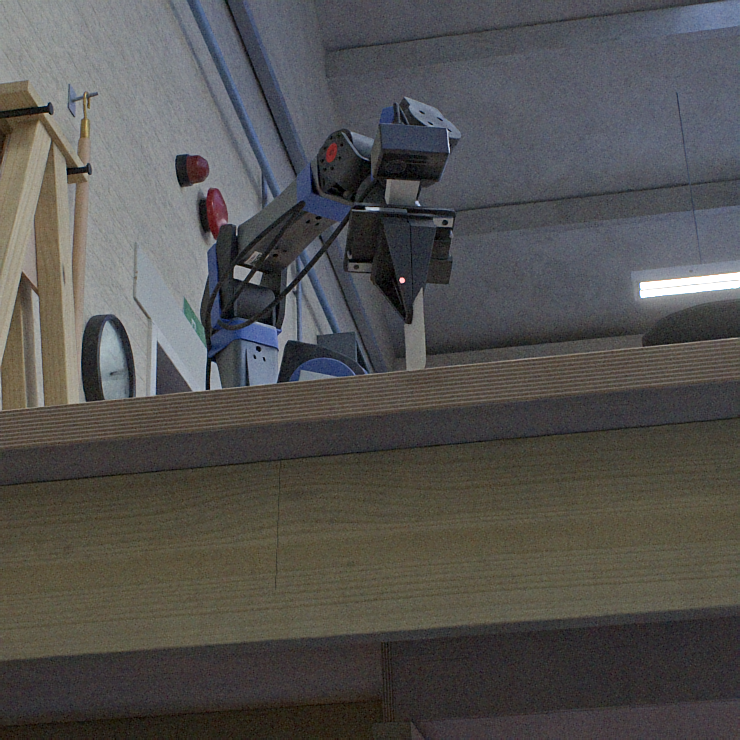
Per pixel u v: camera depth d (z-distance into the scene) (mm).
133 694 1698
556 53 6917
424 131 1381
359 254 1428
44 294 2534
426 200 7834
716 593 920
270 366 1649
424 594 951
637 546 940
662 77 7201
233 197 4712
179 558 988
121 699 1722
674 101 7311
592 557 942
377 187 1463
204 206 4234
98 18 3436
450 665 1352
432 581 953
